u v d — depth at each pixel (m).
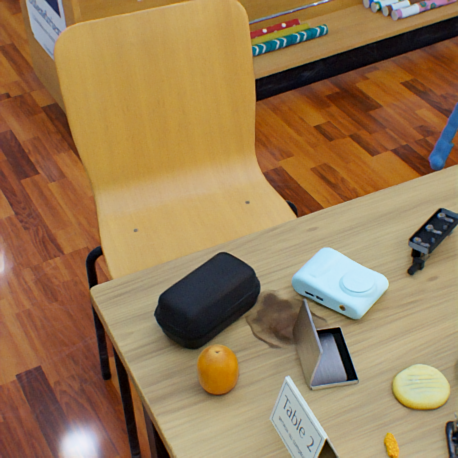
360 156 2.820
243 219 1.899
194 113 1.930
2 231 2.635
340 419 1.127
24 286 2.449
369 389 1.161
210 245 1.841
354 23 3.232
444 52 3.281
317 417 1.131
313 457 1.046
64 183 2.798
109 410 2.108
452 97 3.049
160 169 1.959
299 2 3.218
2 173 2.857
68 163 2.878
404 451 1.086
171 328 1.207
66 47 1.796
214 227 1.884
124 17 1.809
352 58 3.185
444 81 3.129
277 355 1.214
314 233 1.402
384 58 3.255
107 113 1.874
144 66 1.856
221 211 1.924
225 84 1.924
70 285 2.442
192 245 1.844
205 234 1.869
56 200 2.734
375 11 3.279
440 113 2.979
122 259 1.823
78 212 2.683
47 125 3.055
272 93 3.106
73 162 2.881
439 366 1.184
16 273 2.491
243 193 1.967
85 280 2.454
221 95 1.931
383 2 3.275
